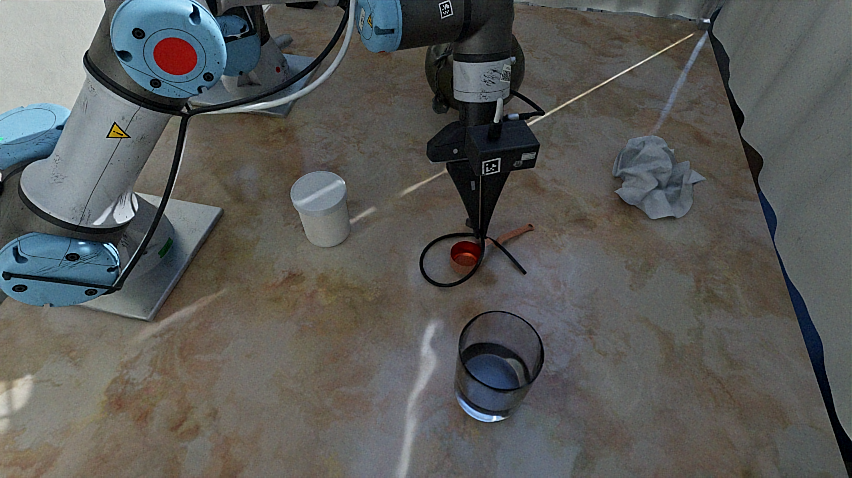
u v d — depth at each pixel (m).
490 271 0.622
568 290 0.603
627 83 0.892
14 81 1.071
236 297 0.598
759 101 0.769
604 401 0.513
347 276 0.618
